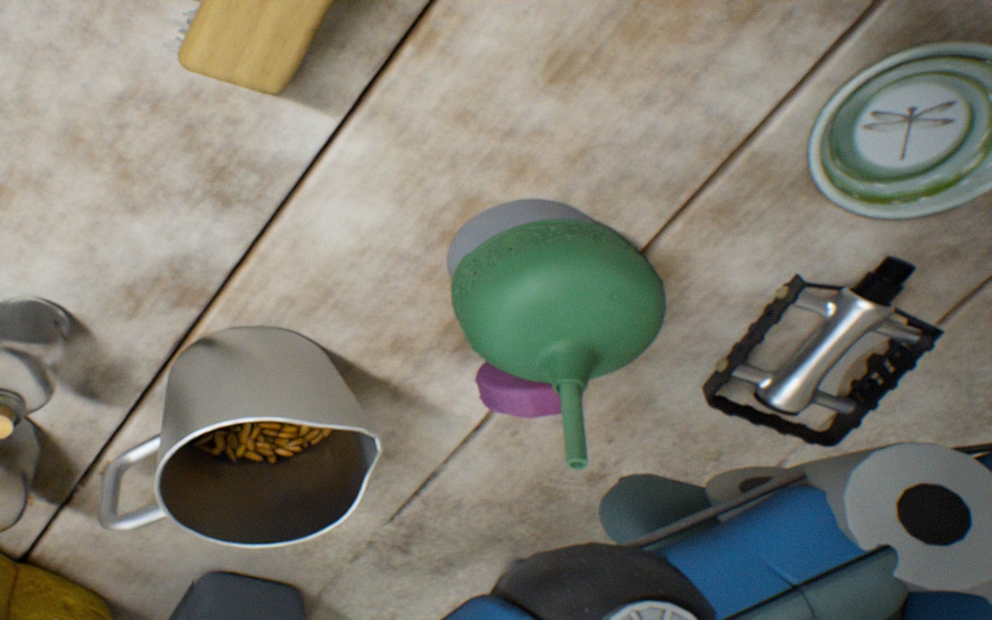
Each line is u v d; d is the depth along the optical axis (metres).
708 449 0.610
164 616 0.660
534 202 0.511
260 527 0.511
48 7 0.459
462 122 0.496
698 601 0.174
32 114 0.484
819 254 0.544
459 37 0.475
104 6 0.460
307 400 0.481
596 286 0.446
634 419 0.595
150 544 0.627
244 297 0.541
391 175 0.509
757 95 0.496
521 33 0.475
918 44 0.487
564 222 0.476
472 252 0.484
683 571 0.180
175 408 0.499
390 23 0.470
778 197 0.525
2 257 0.522
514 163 0.509
